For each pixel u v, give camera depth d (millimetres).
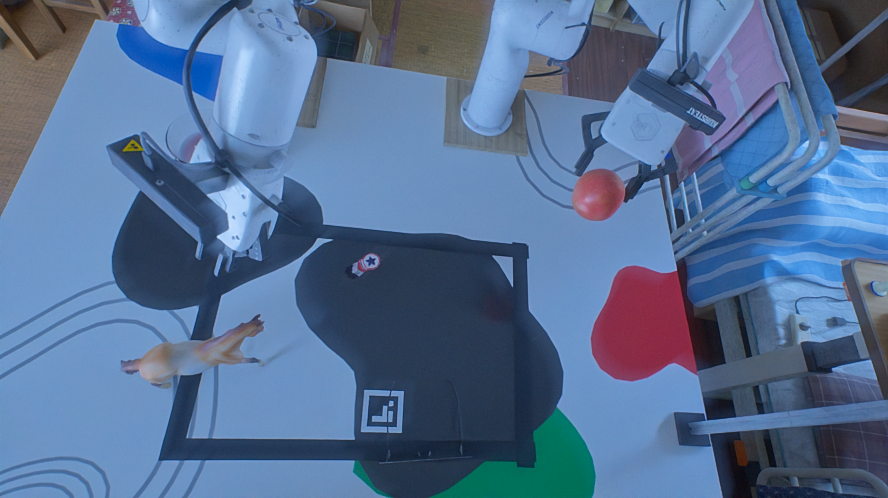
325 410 793
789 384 1358
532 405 861
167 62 1020
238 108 424
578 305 962
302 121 1007
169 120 964
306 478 748
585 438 854
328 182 973
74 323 779
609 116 678
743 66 1136
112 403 742
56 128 912
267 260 881
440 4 2308
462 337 889
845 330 1464
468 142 1066
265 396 785
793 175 1517
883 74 2116
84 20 1888
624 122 669
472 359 875
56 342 763
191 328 808
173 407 754
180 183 430
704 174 1776
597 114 690
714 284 1625
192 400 763
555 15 826
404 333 872
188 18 404
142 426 737
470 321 905
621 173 1128
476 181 1042
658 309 992
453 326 895
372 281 902
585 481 823
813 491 1145
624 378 915
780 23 1117
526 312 934
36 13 1860
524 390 869
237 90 415
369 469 769
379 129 1051
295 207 936
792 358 1200
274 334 829
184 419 750
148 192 432
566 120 1166
